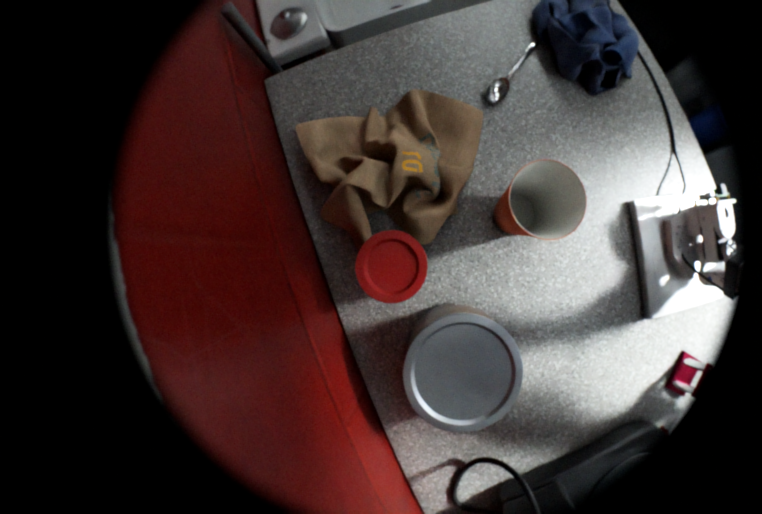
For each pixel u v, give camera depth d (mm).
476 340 294
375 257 297
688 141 388
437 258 371
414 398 284
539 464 343
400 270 296
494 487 340
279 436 171
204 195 194
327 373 277
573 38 376
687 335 359
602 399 352
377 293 290
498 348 293
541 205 350
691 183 381
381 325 362
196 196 185
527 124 388
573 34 370
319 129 358
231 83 293
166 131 170
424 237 338
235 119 279
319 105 391
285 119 389
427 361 292
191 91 211
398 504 287
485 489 340
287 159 384
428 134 358
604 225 375
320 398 244
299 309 276
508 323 363
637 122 390
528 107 391
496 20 405
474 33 402
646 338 360
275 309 234
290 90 394
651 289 352
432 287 367
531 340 360
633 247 372
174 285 141
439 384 289
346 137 376
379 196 320
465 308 329
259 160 307
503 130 387
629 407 350
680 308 349
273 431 168
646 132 388
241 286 201
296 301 276
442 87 394
